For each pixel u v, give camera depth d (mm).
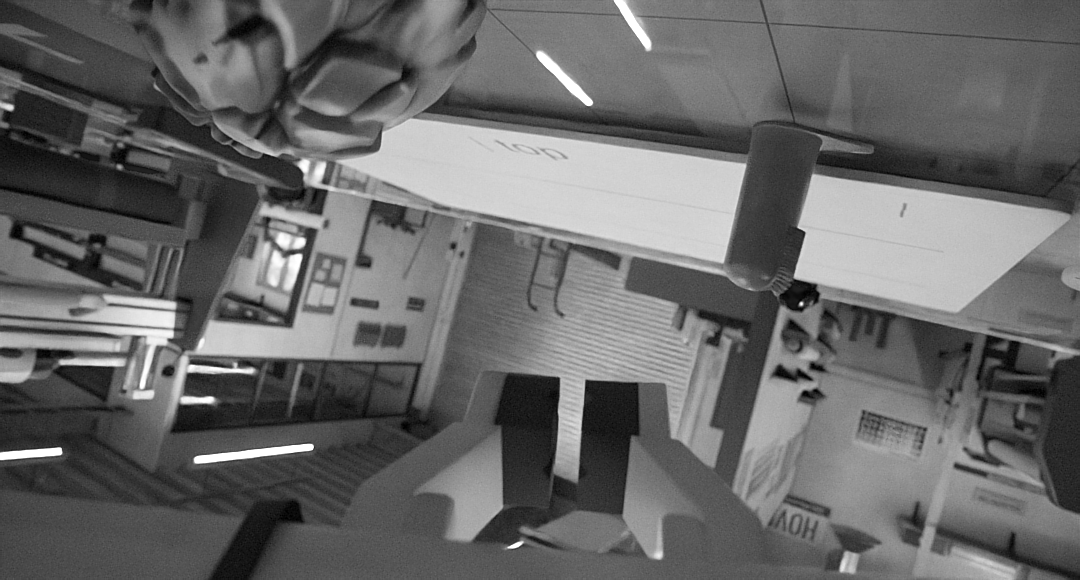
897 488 7345
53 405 6696
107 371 9459
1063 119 202
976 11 159
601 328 9038
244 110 123
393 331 9392
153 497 6101
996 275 386
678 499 94
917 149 262
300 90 121
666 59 241
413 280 9595
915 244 363
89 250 7261
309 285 7849
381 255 8873
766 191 243
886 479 7404
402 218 8983
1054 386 2929
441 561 71
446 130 393
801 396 5822
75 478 5880
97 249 7085
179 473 6804
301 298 7807
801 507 7735
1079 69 171
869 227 353
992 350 5089
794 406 5526
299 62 116
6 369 1190
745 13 192
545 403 111
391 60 121
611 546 5474
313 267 7843
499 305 9753
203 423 8245
